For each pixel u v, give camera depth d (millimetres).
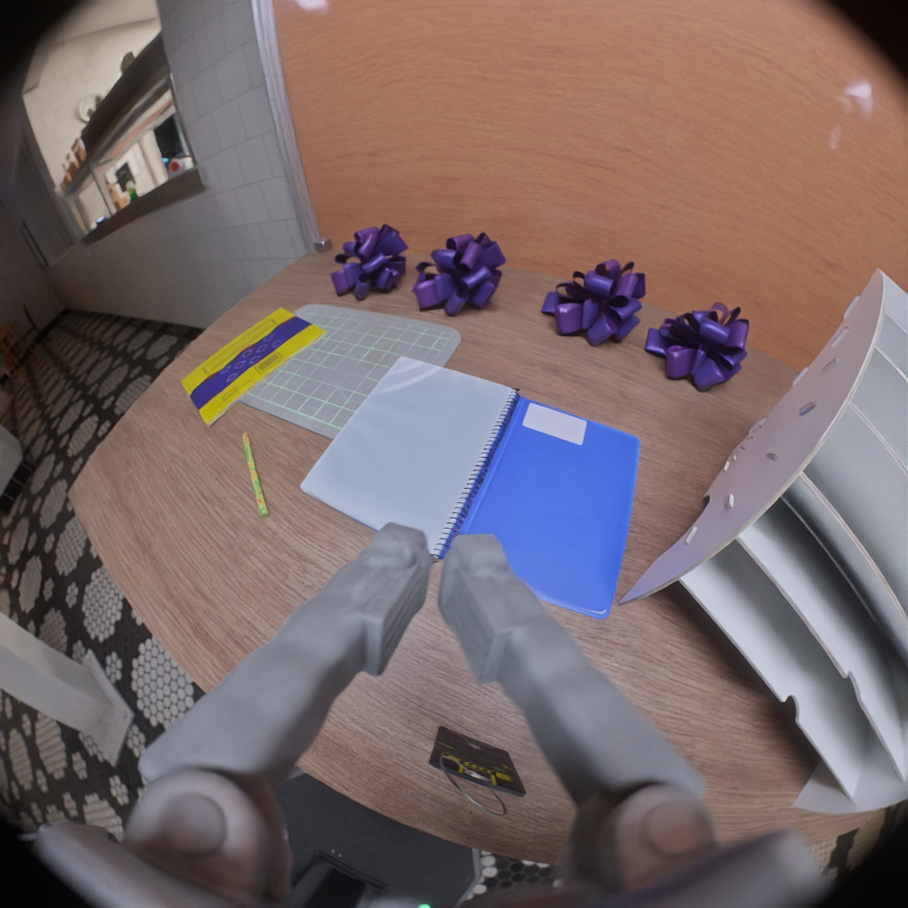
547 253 492
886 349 95
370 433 317
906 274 144
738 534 130
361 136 405
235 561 252
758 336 407
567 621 224
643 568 242
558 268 507
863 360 82
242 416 353
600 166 337
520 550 256
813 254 252
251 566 251
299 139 426
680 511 269
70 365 2003
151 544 256
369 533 270
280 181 720
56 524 999
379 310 464
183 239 1035
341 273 472
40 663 401
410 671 207
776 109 139
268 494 292
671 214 345
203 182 739
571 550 254
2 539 870
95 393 1627
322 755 165
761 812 88
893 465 77
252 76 419
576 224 429
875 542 118
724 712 159
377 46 256
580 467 299
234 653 205
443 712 189
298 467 309
